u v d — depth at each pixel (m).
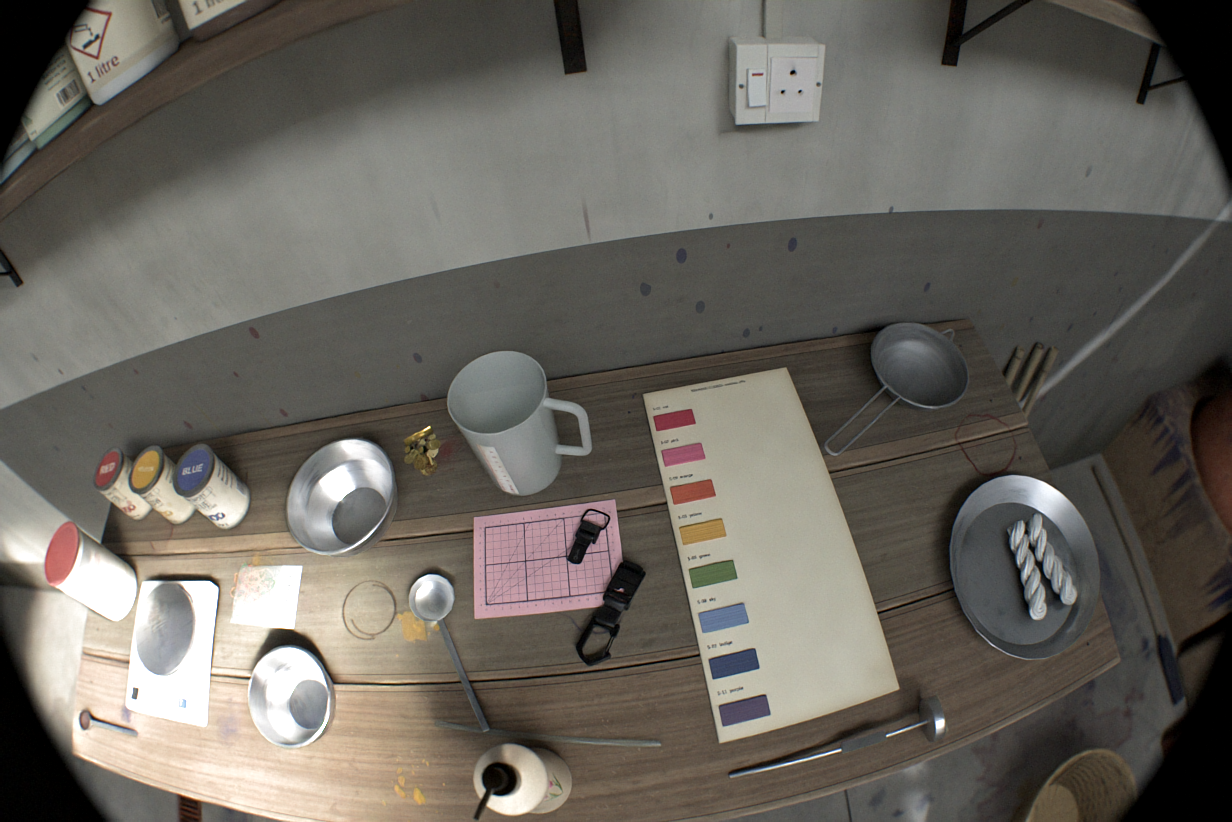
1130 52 0.441
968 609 0.562
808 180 0.638
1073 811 0.876
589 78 0.516
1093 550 0.551
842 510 0.669
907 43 0.490
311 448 0.809
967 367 0.718
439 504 0.734
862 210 0.678
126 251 0.546
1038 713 1.090
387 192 0.584
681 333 0.827
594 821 0.489
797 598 0.612
